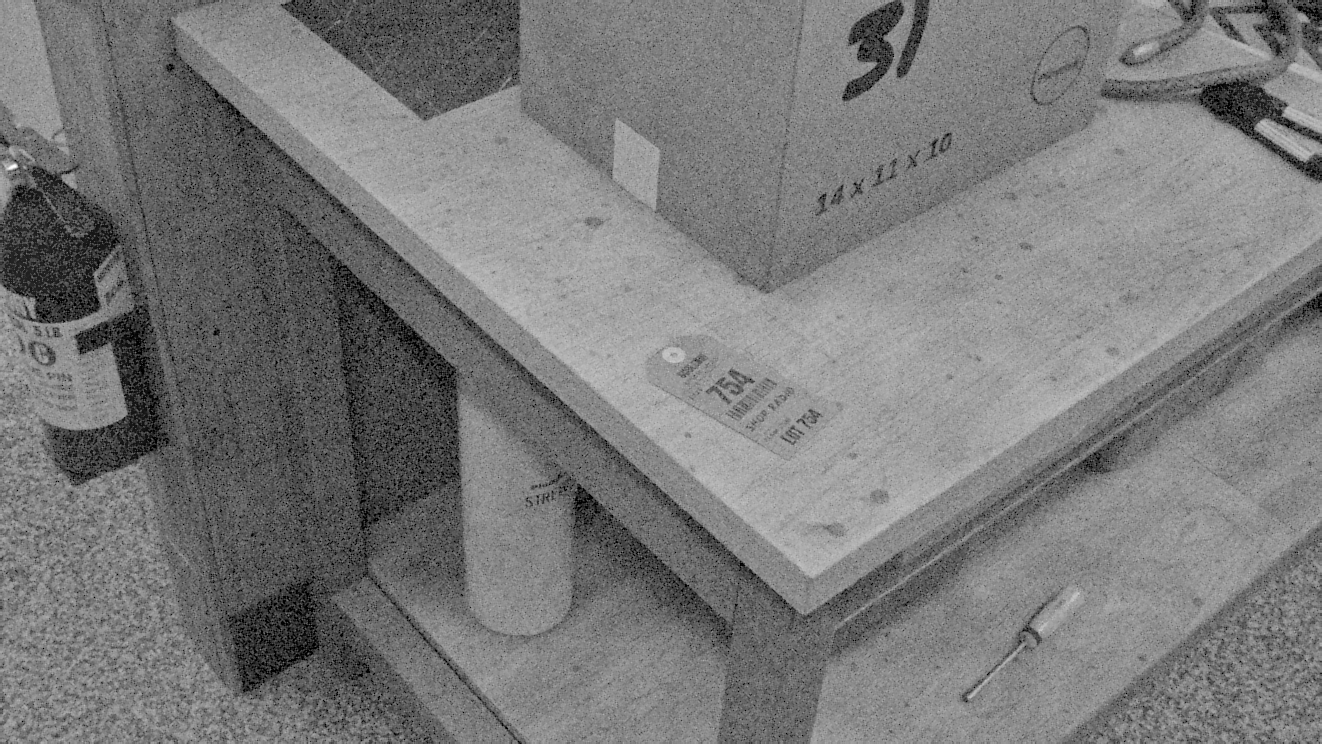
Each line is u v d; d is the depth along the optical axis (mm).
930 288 1087
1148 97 1289
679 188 1097
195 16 1295
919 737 1649
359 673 1891
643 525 1109
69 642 1915
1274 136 1233
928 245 1123
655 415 979
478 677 1673
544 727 1632
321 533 1696
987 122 1139
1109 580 1824
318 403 1575
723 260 1092
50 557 2011
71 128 1362
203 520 1663
